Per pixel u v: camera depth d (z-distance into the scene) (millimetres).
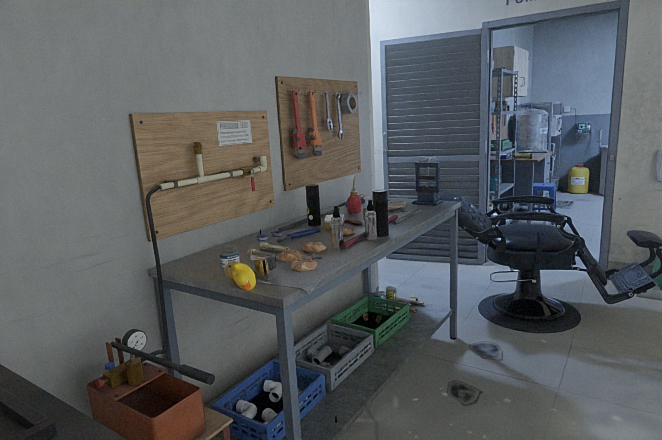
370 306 2725
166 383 1443
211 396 2011
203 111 1851
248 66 2041
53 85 1375
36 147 1349
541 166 5671
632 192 3354
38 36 1331
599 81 6861
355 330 2282
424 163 2554
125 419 1292
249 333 2184
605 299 2707
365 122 2943
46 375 1423
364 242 1871
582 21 6820
